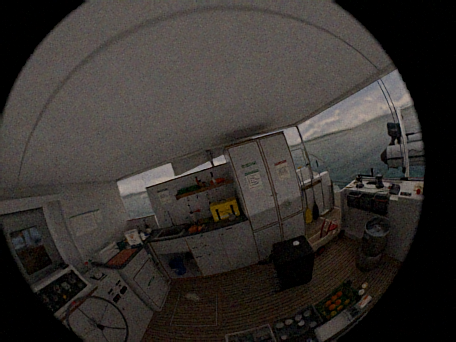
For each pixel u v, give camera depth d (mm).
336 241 1154
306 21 130
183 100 652
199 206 2132
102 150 830
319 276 810
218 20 197
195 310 947
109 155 992
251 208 1579
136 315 639
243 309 837
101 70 238
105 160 1059
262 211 1573
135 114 607
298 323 327
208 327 646
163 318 791
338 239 1158
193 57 359
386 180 567
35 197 469
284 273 904
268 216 1570
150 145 1192
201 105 771
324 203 2060
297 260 865
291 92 799
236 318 723
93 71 220
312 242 1348
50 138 325
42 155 357
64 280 319
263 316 644
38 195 552
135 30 159
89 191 1497
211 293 1237
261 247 1569
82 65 166
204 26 218
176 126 979
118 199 2169
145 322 637
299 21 145
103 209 1687
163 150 1528
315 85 675
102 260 993
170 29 203
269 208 1570
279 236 1561
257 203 1577
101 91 330
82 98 295
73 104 285
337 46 190
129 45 205
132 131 779
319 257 1105
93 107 383
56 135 348
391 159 625
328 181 2059
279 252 1070
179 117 845
